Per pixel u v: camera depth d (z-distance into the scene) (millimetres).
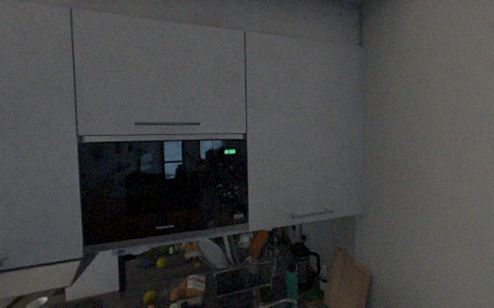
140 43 660
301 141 841
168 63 686
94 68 626
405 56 730
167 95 689
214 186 744
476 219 549
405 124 737
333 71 874
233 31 745
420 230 695
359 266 932
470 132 557
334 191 897
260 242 1202
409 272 737
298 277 1207
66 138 612
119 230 660
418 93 689
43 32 588
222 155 749
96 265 1176
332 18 878
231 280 1119
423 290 691
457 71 582
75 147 619
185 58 701
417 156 698
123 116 653
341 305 980
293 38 815
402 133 749
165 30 680
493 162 514
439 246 639
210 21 732
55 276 584
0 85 565
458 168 586
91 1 628
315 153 862
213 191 739
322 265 1167
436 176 642
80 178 626
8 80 569
